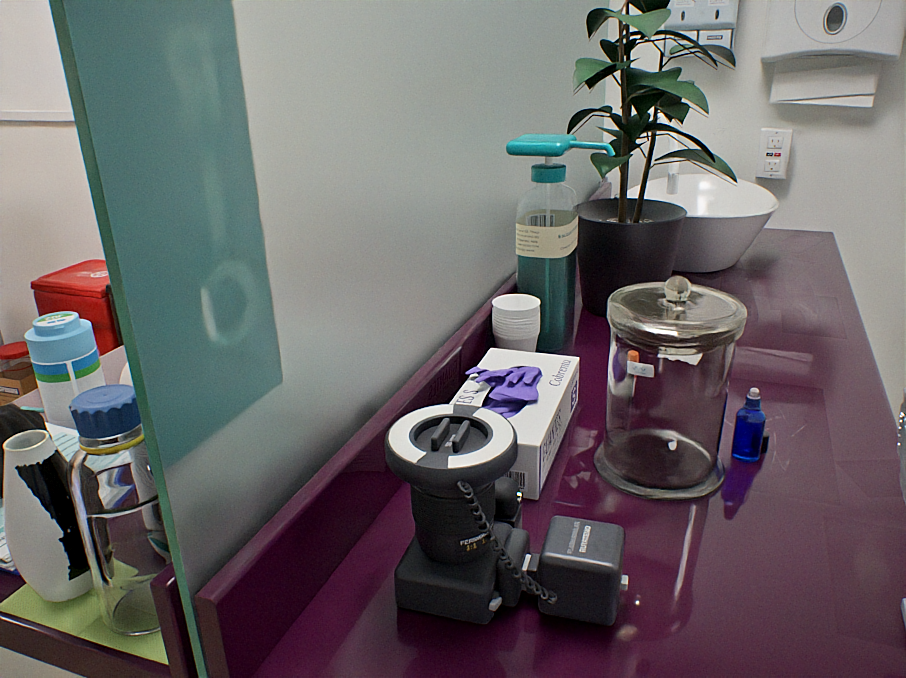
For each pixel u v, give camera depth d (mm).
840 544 732
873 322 1856
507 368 972
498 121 1111
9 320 3081
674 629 636
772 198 1597
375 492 786
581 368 1129
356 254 743
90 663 642
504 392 892
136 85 454
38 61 2500
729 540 743
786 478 840
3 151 2732
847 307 1333
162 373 504
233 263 562
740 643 619
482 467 593
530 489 813
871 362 1117
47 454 650
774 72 1686
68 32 406
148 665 616
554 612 639
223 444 576
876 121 1692
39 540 650
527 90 1233
